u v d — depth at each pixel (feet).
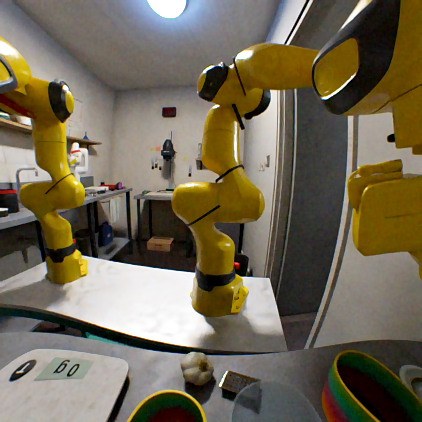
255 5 3.716
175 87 8.982
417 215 0.462
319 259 4.770
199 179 10.004
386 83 0.472
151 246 9.277
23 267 4.407
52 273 2.036
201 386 0.724
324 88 0.643
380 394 0.629
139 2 3.772
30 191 1.792
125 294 2.095
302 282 4.884
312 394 0.681
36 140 1.695
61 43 5.068
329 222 4.570
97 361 0.730
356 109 0.614
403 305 1.088
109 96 8.347
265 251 5.154
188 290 2.322
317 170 4.287
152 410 0.514
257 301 2.146
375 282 1.353
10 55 1.161
